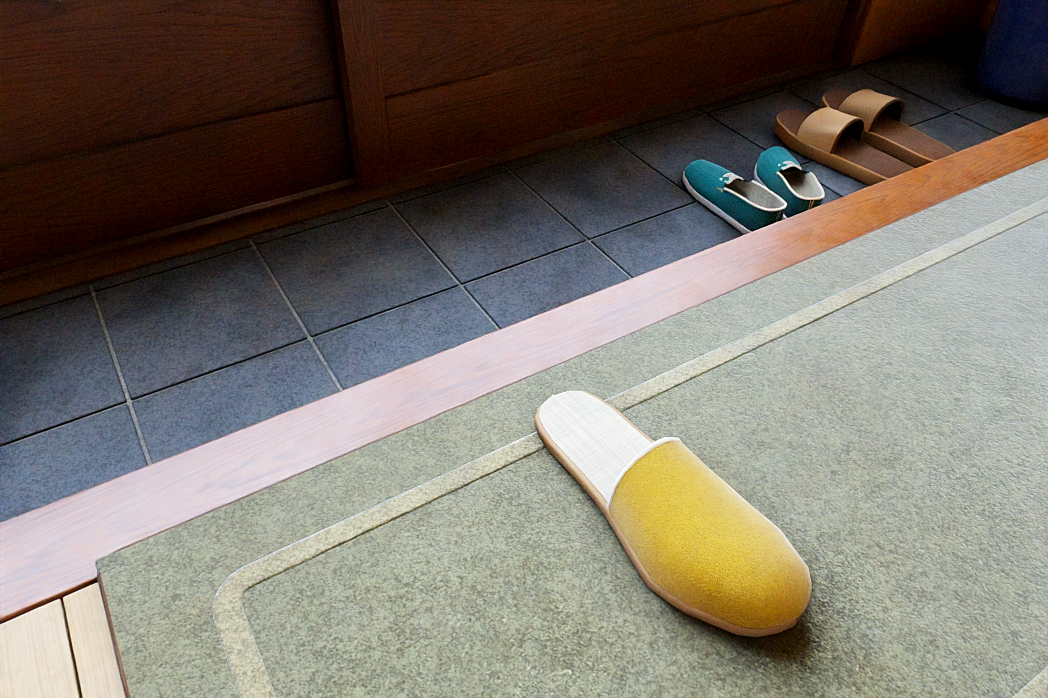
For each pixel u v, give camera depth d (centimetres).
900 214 96.2
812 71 156.8
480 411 69.2
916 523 61.7
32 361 90.5
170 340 93.8
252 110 107.1
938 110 146.2
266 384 88.9
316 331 95.8
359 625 54.1
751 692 51.5
